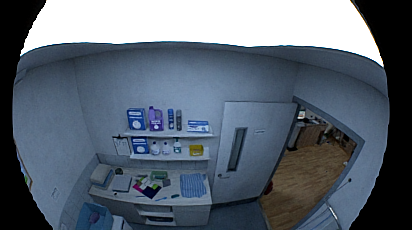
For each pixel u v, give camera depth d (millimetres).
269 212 2068
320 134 3991
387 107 242
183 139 1733
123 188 1495
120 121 1553
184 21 191
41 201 396
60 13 58
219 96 1544
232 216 2069
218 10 131
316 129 3672
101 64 1259
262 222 1890
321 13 67
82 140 1422
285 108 1511
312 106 1263
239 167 1804
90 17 108
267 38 268
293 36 188
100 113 1483
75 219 856
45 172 664
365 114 580
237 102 1396
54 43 159
